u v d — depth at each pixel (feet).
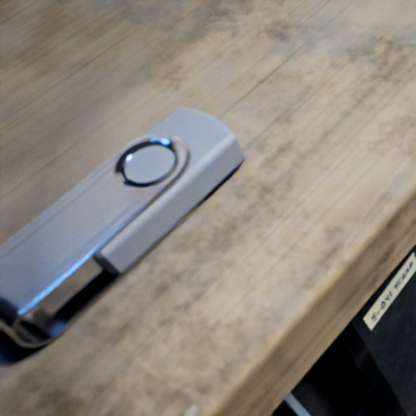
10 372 0.343
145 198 0.361
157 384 0.327
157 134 0.392
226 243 0.377
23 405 0.330
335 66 0.461
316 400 2.291
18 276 0.339
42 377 0.339
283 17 0.505
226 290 0.356
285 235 0.375
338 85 0.449
